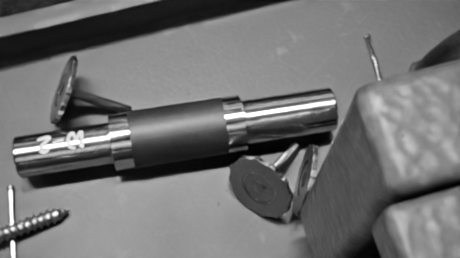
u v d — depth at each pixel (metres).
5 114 0.430
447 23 0.461
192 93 0.438
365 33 0.456
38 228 0.407
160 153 0.400
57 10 0.423
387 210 0.230
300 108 0.408
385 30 0.457
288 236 0.411
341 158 0.278
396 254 0.227
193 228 0.410
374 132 0.239
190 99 0.437
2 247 0.403
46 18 0.421
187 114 0.402
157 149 0.399
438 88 0.243
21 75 0.439
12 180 0.416
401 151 0.235
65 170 0.405
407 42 0.455
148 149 0.398
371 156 0.243
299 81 0.443
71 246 0.405
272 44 0.451
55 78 0.439
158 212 0.413
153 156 0.401
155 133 0.397
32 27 0.419
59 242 0.405
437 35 0.457
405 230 0.226
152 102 0.436
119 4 0.426
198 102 0.409
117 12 0.427
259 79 0.443
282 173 0.423
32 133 0.426
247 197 0.409
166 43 0.449
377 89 0.242
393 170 0.234
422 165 0.233
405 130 0.237
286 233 0.411
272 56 0.449
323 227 0.335
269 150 0.428
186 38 0.451
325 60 0.449
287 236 0.411
